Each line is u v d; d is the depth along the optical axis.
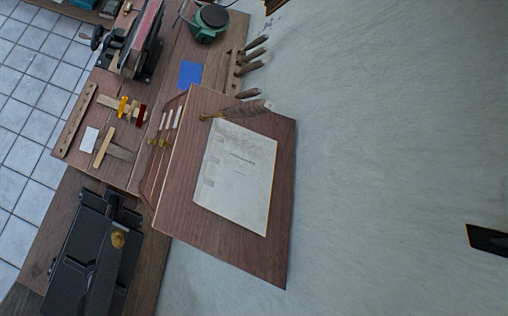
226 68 0.657
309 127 0.363
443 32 0.244
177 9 0.765
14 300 0.656
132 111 0.594
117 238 0.403
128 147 0.575
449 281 0.180
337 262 0.256
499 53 0.200
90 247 0.541
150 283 0.635
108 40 0.642
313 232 0.294
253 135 0.347
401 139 0.244
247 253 0.300
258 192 0.314
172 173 0.341
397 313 0.199
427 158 0.219
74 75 1.579
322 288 0.261
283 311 0.292
